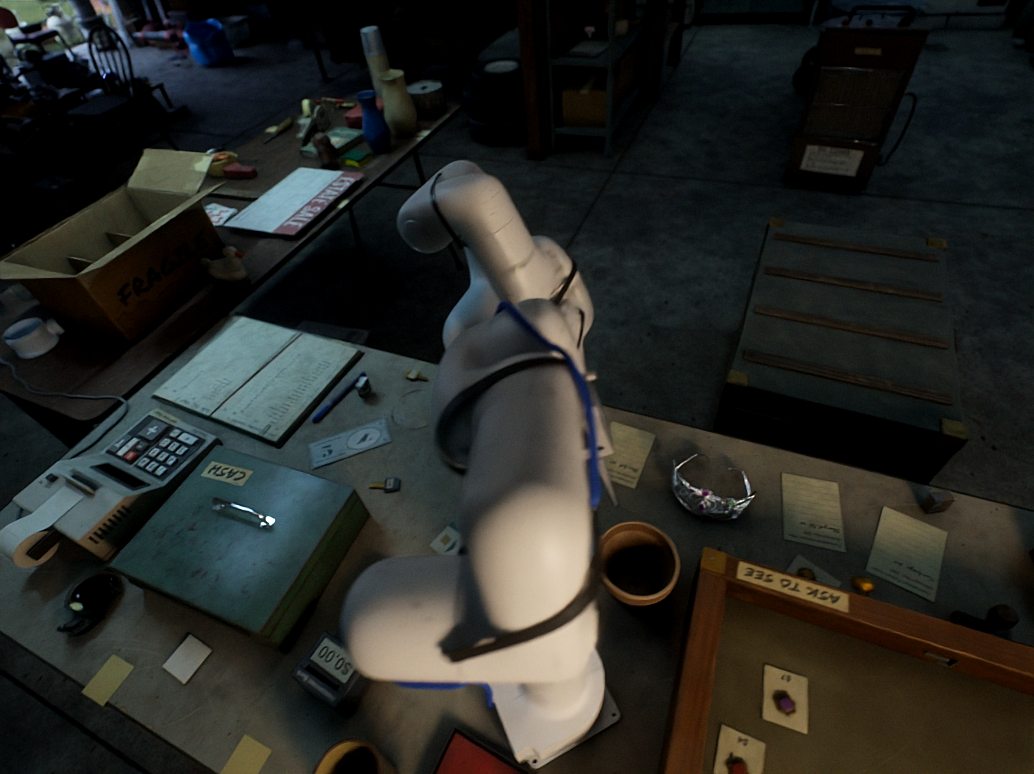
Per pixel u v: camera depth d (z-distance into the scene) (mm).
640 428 999
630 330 2267
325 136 1855
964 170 2866
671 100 3934
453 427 403
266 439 1064
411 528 904
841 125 2644
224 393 1163
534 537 283
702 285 2424
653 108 3867
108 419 1162
